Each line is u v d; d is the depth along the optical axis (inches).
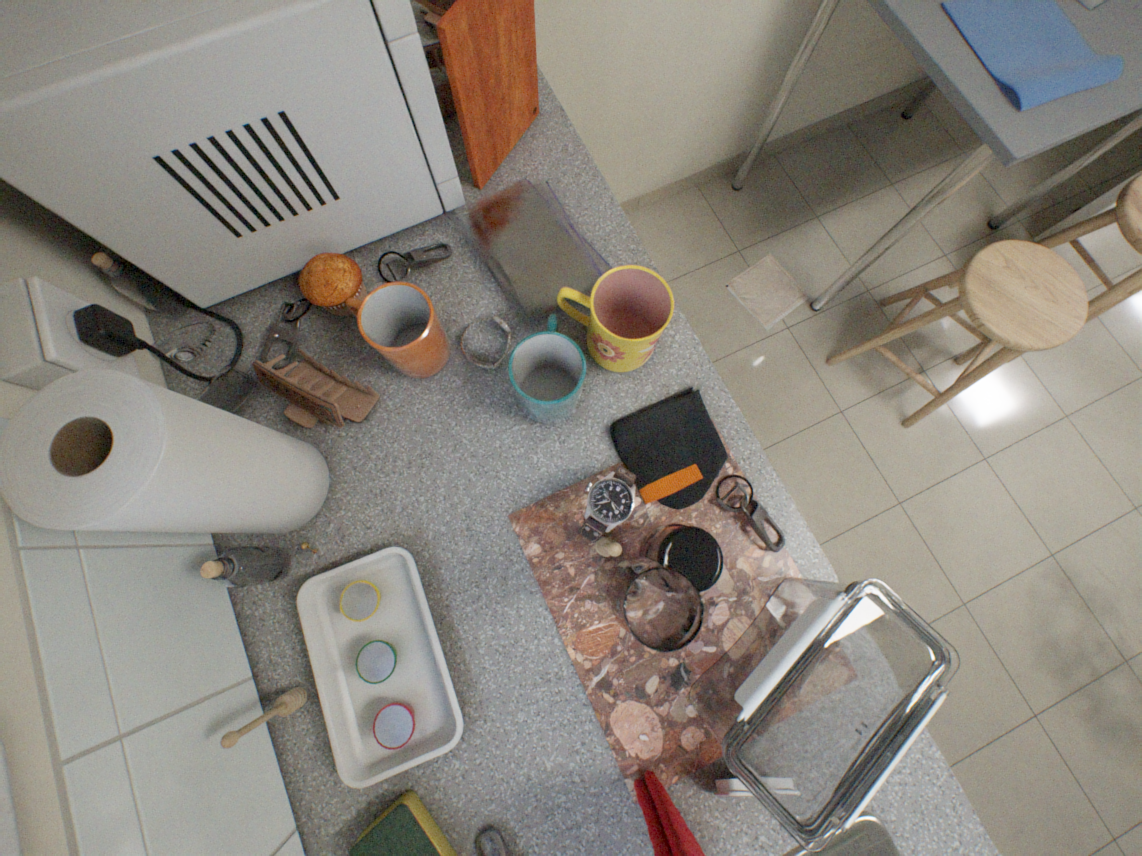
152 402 12.44
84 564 14.42
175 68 13.70
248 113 15.61
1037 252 44.44
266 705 18.87
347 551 20.29
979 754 50.12
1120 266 64.01
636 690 18.93
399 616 19.52
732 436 21.53
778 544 20.05
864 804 13.51
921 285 55.44
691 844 15.02
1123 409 59.22
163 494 12.57
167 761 14.17
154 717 14.38
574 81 42.76
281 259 21.72
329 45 14.87
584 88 43.92
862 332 61.62
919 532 55.58
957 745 50.31
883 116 69.86
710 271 63.68
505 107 22.67
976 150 37.60
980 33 36.11
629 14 39.25
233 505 15.41
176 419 12.77
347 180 19.51
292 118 16.36
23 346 14.73
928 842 17.82
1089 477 57.17
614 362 20.92
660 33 42.19
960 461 57.60
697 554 16.69
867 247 64.62
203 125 15.35
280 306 23.02
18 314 14.99
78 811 11.55
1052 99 34.45
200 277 20.65
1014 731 50.64
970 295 43.36
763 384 59.89
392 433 21.53
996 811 48.89
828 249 64.53
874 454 57.78
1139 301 62.78
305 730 18.66
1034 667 52.14
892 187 66.92
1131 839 48.33
